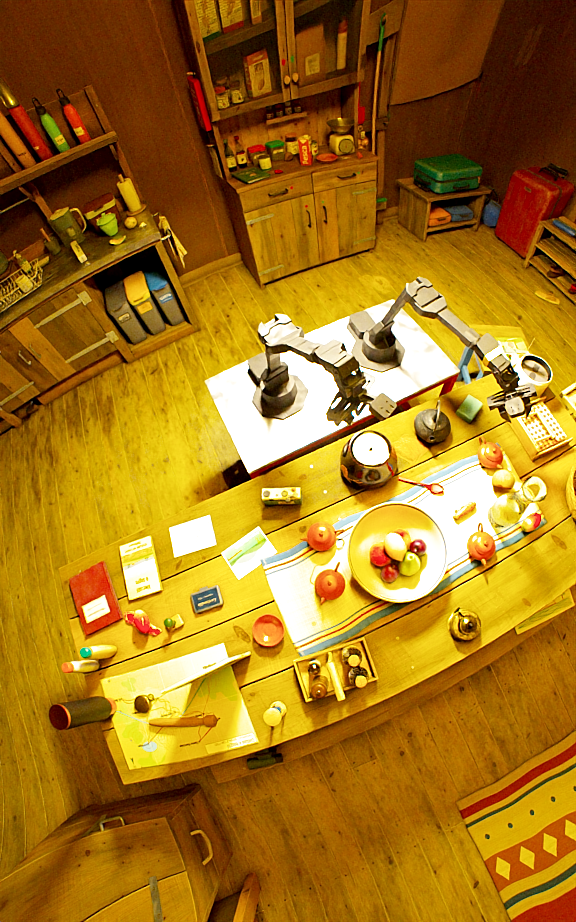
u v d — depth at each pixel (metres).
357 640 0.973
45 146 1.383
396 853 1.262
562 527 1.036
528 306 2.323
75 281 1.803
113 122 1.521
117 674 1.051
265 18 1.323
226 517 1.202
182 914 0.945
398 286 2.510
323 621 1.044
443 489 1.126
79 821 1.279
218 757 0.927
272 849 1.335
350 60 1.477
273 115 1.742
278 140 1.883
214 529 1.192
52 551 2.077
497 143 2.313
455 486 1.138
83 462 2.285
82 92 1.348
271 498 1.136
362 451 1.101
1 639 1.899
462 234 2.716
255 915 1.212
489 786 1.312
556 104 1.912
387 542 0.990
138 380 2.476
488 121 2.205
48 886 1.021
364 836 1.314
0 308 1.747
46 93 1.363
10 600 1.991
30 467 2.345
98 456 2.284
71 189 1.725
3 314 1.735
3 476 2.360
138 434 2.300
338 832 1.338
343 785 1.436
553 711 1.400
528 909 1.138
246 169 1.964
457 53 1.807
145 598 1.135
